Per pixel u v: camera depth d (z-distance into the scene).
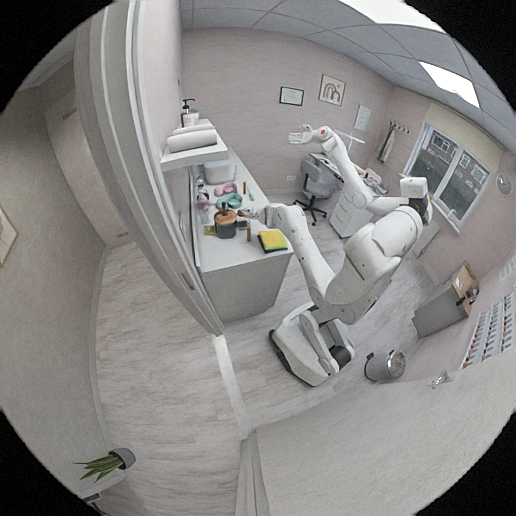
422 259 2.058
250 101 1.457
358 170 1.769
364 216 1.929
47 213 0.696
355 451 0.296
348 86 1.353
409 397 0.429
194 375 1.184
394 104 1.440
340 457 0.301
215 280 0.870
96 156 0.210
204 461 0.690
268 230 0.968
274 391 1.152
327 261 1.982
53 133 0.437
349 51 0.751
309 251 0.545
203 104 1.337
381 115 1.761
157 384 1.077
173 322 1.446
